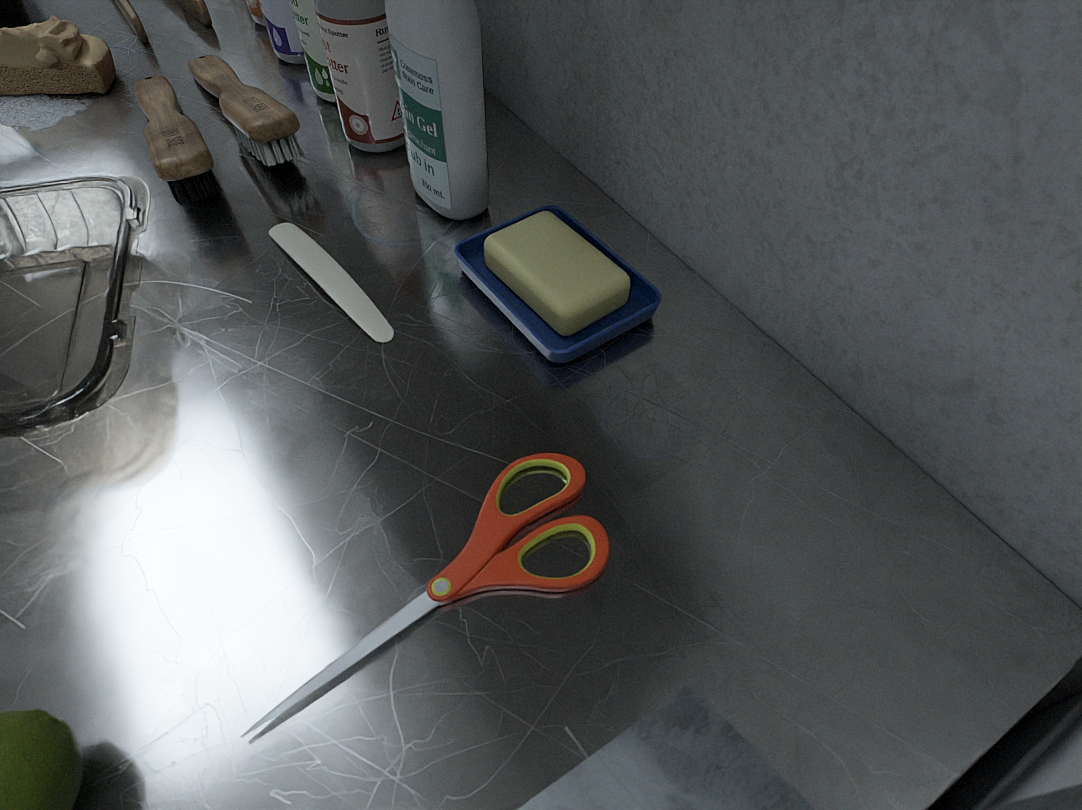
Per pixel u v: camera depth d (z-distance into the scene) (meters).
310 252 0.469
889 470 0.374
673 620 0.320
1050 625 0.321
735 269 0.440
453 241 0.490
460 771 0.280
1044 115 0.255
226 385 0.405
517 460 0.366
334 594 0.326
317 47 0.563
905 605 0.326
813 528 0.351
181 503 0.355
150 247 0.481
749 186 0.399
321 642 0.312
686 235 0.468
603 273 0.423
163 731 0.288
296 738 0.287
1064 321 0.280
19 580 0.328
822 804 0.274
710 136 0.409
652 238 0.495
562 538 0.346
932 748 0.288
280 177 0.535
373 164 0.548
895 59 0.294
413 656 0.308
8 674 0.301
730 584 0.332
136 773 0.278
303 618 0.319
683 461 0.376
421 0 0.389
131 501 0.356
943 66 0.279
